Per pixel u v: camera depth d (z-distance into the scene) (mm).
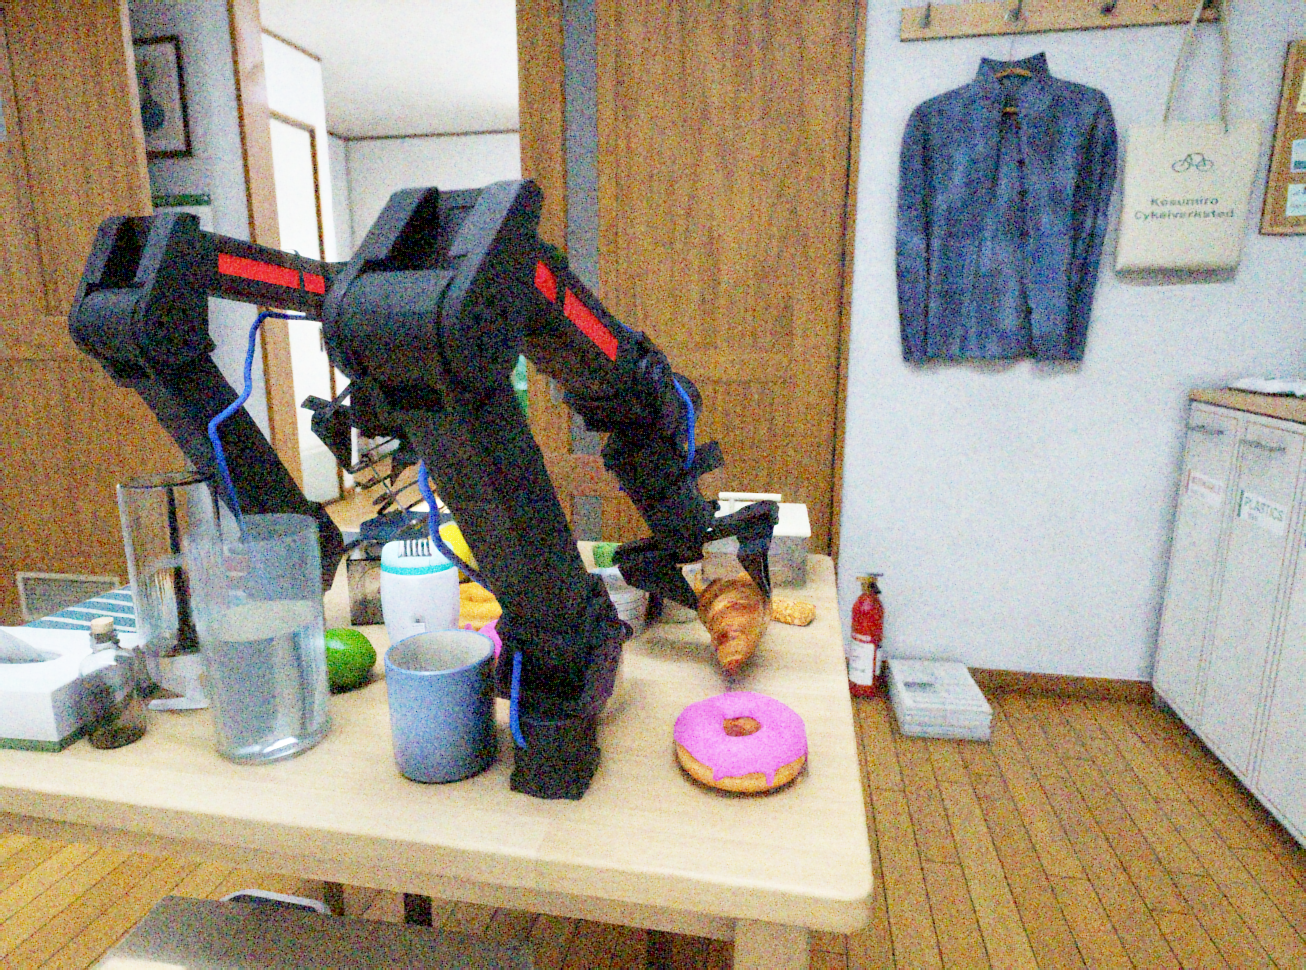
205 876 1487
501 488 443
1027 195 1899
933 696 2021
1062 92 1855
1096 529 2093
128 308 590
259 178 2382
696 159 2117
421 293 374
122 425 2251
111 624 616
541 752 547
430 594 694
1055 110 1868
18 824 651
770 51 2028
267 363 2457
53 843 1580
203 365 654
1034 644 2185
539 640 539
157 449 2244
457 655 631
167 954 733
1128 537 2081
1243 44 1815
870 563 2228
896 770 1834
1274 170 1842
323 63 4291
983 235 1933
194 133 2359
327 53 4129
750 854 498
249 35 2315
